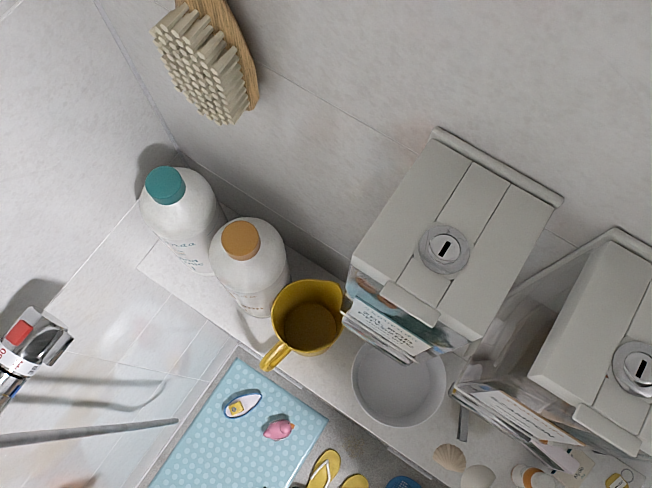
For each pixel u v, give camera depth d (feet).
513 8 0.630
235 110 1.126
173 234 1.798
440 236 0.852
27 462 2.537
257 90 1.135
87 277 2.072
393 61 0.849
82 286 2.077
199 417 5.104
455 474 2.124
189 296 2.350
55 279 1.887
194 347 4.015
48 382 2.272
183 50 0.983
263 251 1.706
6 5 1.141
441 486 4.940
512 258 0.848
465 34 0.710
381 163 1.177
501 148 0.874
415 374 2.236
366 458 5.012
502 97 0.770
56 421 2.567
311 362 2.262
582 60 0.634
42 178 1.540
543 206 0.879
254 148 1.590
